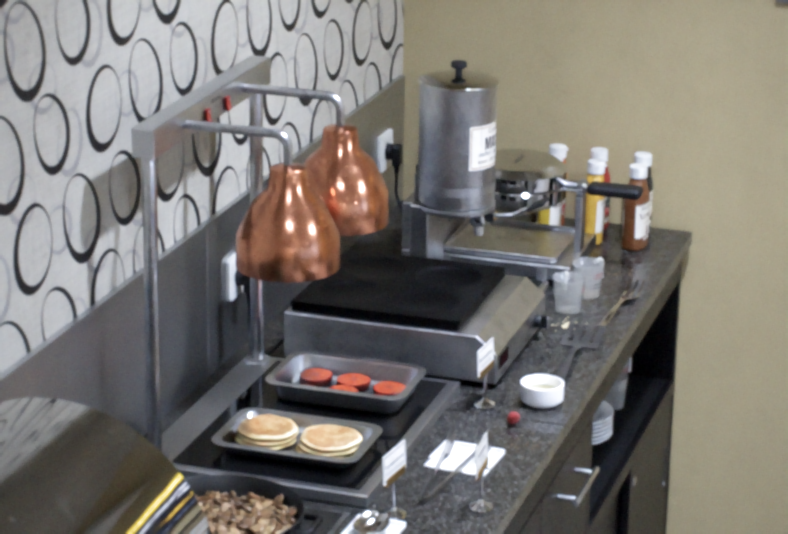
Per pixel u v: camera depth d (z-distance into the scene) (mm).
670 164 5217
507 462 3981
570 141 5274
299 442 3936
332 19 4831
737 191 5188
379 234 5166
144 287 3823
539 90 5260
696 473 5425
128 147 3898
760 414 5331
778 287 5226
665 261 5017
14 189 3507
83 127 3718
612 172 5266
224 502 3724
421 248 4715
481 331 4298
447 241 4945
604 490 4743
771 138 5127
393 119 5273
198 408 4133
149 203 3770
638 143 5226
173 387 4175
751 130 5135
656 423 5181
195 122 3831
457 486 3883
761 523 5413
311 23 4709
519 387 4310
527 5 5209
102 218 3829
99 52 3745
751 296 5252
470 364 4292
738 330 5286
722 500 5426
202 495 3775
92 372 3825
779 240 5192
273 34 4505
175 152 4098
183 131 3833
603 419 4928
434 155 4629
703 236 5244
